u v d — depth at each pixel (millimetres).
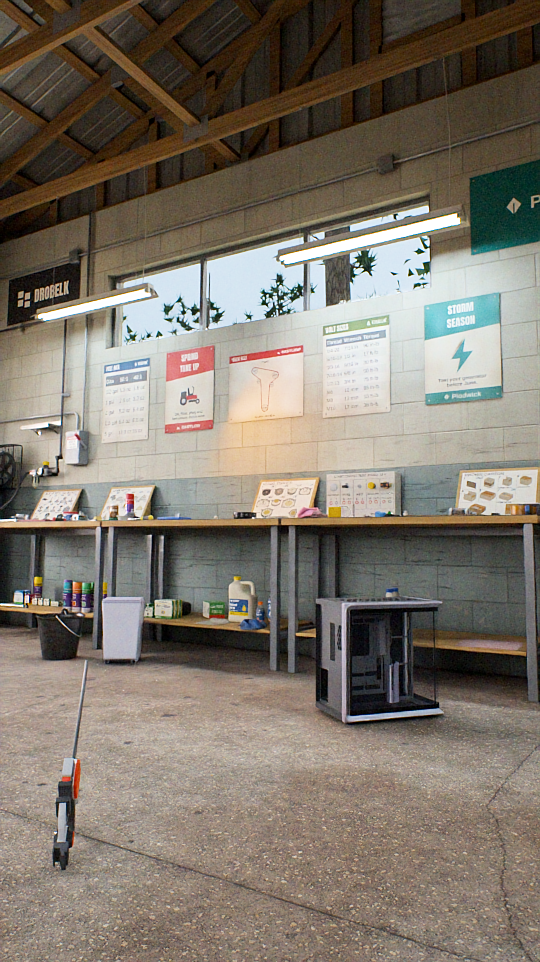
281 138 5208
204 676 3722
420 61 4030
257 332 4916
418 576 4141
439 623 4049
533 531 3259
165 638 5097
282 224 4888
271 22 4634
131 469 5425
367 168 4574
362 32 4926
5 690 3328
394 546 4237
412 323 4308
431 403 4191
